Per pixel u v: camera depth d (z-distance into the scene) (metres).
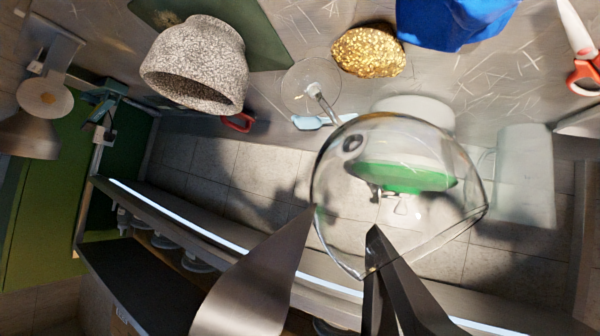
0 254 0.517
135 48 0.353
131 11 0.239
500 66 0.211
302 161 0.688
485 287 0.430
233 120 0.808
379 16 0.201
